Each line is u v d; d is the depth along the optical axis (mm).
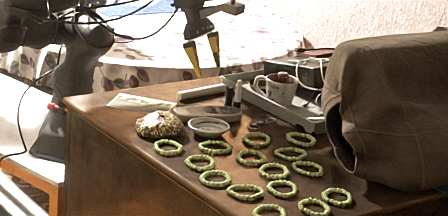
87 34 2837
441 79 2420
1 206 928
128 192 2388
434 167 2225
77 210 2601
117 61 3405
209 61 3529
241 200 2118
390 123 2235
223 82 2739
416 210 2240
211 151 2327
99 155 2475
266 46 3765
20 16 2555
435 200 2243
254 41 3810
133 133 2397
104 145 2449
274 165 2289
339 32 4015
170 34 3787
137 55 3514
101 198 2494
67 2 2573
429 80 2394
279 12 4188
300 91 2754
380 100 2241
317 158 2367
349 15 3958
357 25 3930
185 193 2201
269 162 2318
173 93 2680
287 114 2557
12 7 2549
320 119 2495
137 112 2526
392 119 2237
